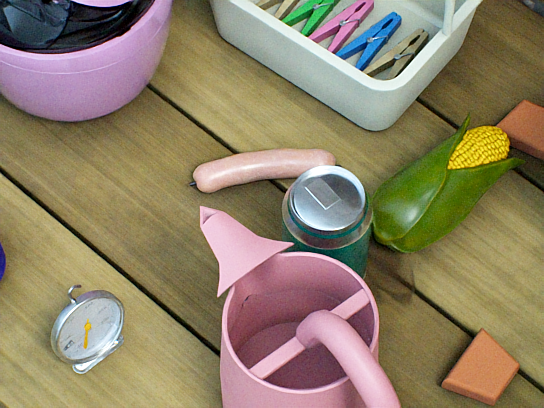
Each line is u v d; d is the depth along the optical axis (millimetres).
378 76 1269
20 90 1177
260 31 1225
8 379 1136
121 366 1141
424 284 1174
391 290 1171
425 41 1280
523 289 1171
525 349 1145
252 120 1252
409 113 1254
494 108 1256
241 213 1207
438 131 1245
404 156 1233
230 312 1030
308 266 1043
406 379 1134
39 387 1133
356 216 1068
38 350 1148
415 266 1182
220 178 1201
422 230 1146
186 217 1206
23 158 1235
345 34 1278
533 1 1314
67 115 1212
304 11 1291
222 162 1204
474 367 1118
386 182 1173
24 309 1166
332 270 1036
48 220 1205
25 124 1252
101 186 1221
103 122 1252
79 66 1139
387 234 1149
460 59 1282
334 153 1235
